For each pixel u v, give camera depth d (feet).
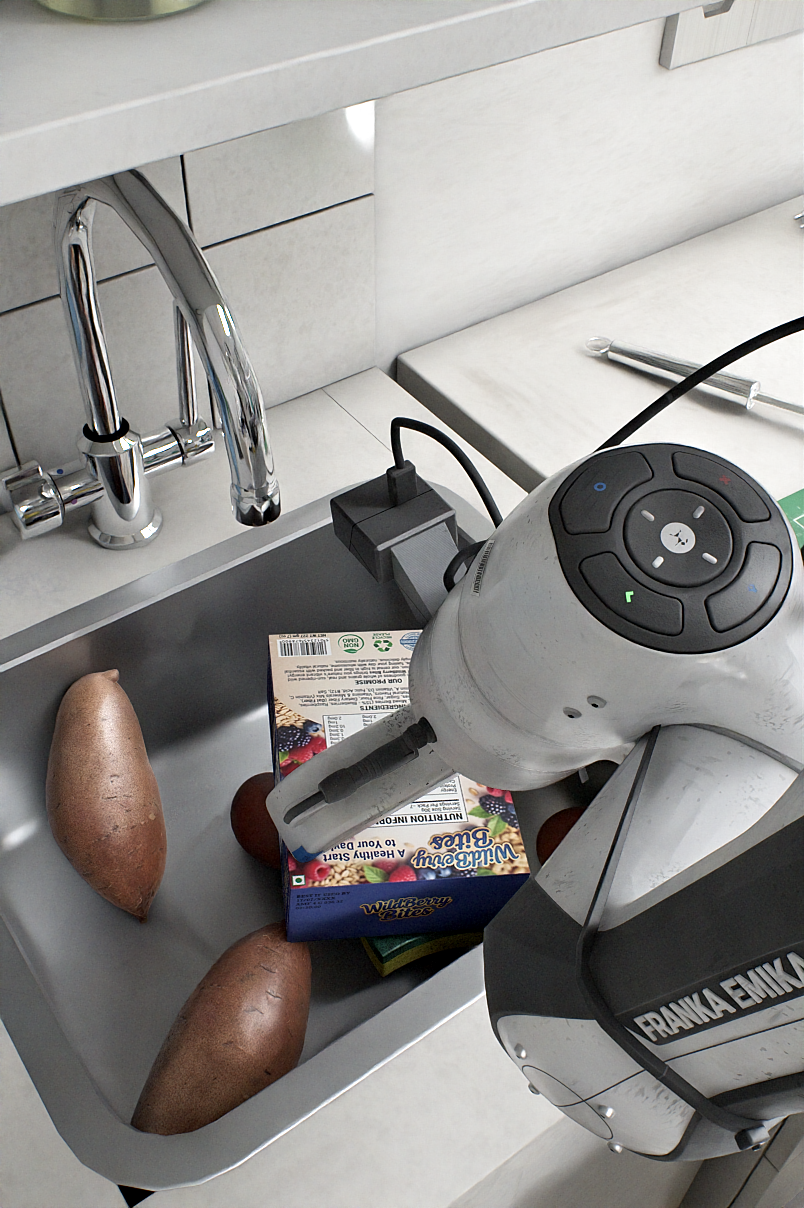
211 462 2.896
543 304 3.410
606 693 1.163
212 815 2.806
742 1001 0.863
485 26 1.452
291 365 2.997
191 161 2.488
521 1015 1.161
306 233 2.777
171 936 2.588
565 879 1.197
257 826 2.582
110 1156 1.766
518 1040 1.179
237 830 2.627
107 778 2.462
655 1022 0.977
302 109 1.370
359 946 2.579
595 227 3.414
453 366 3.190
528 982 1.133
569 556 1.116
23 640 2.477
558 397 3.101
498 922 1.219
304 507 2.779
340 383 3.129
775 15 3.261
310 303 2.912
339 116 2.637
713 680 1.125
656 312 3.389
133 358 2.700
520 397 3.098
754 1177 3.514
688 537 1.122
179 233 1.790
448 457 2.923
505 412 3.053
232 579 2.679
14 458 2.674
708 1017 0.913
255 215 2.663
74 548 2.678
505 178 3.091
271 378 2.984
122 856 2.478
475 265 3.219
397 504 1.726
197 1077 2.157
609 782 1.304
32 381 2.580
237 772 2.893
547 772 1.478
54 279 2.465
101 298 2.558
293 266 2.813
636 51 3.095
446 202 3.021
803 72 3.548
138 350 2.695
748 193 3.746
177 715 2.856
